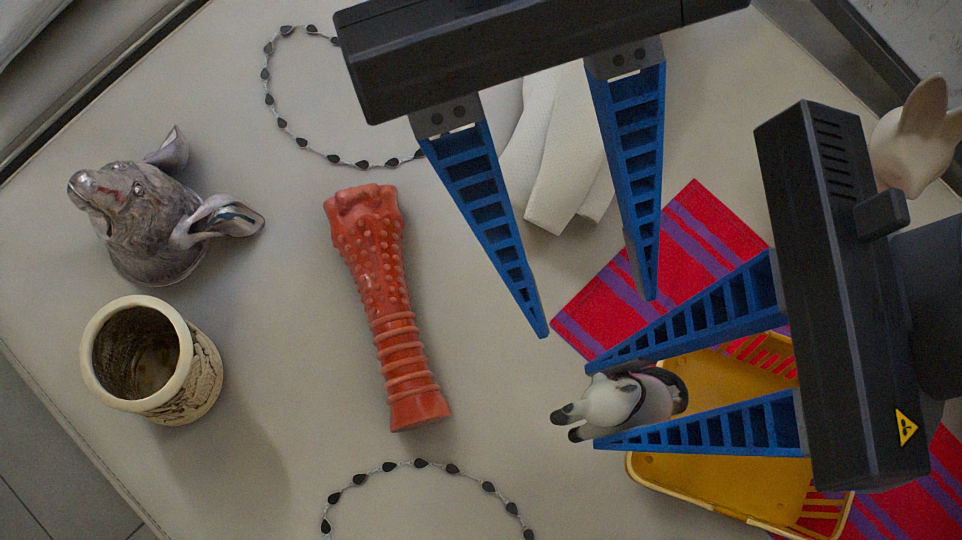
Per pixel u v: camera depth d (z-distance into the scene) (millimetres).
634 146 397
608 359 460
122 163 730
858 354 297
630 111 400
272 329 817
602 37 303
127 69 925
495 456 798
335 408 804
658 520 789
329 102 863
